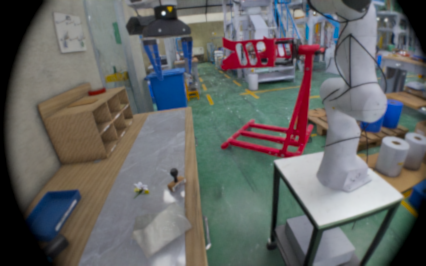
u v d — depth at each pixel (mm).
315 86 4798
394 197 592
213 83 6331
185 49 507
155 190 622
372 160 1827
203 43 13980
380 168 1628
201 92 5291
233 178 1835
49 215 527
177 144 907
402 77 3266
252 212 1446
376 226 1167
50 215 527
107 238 458
